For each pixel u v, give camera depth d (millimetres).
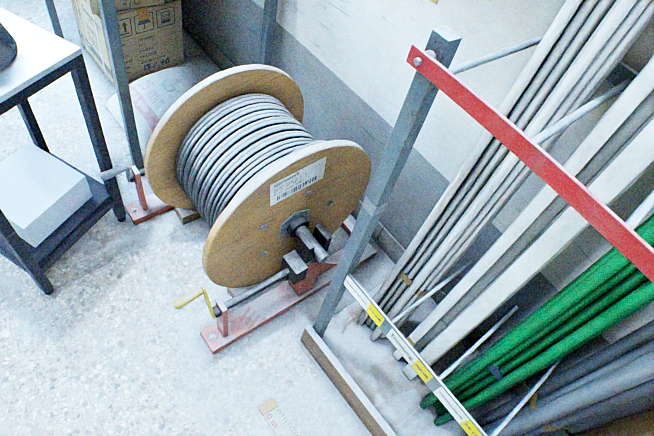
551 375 1221
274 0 1438
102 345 1251
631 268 695
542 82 713
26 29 984
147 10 1751
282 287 1448
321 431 1228
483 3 928
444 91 541
